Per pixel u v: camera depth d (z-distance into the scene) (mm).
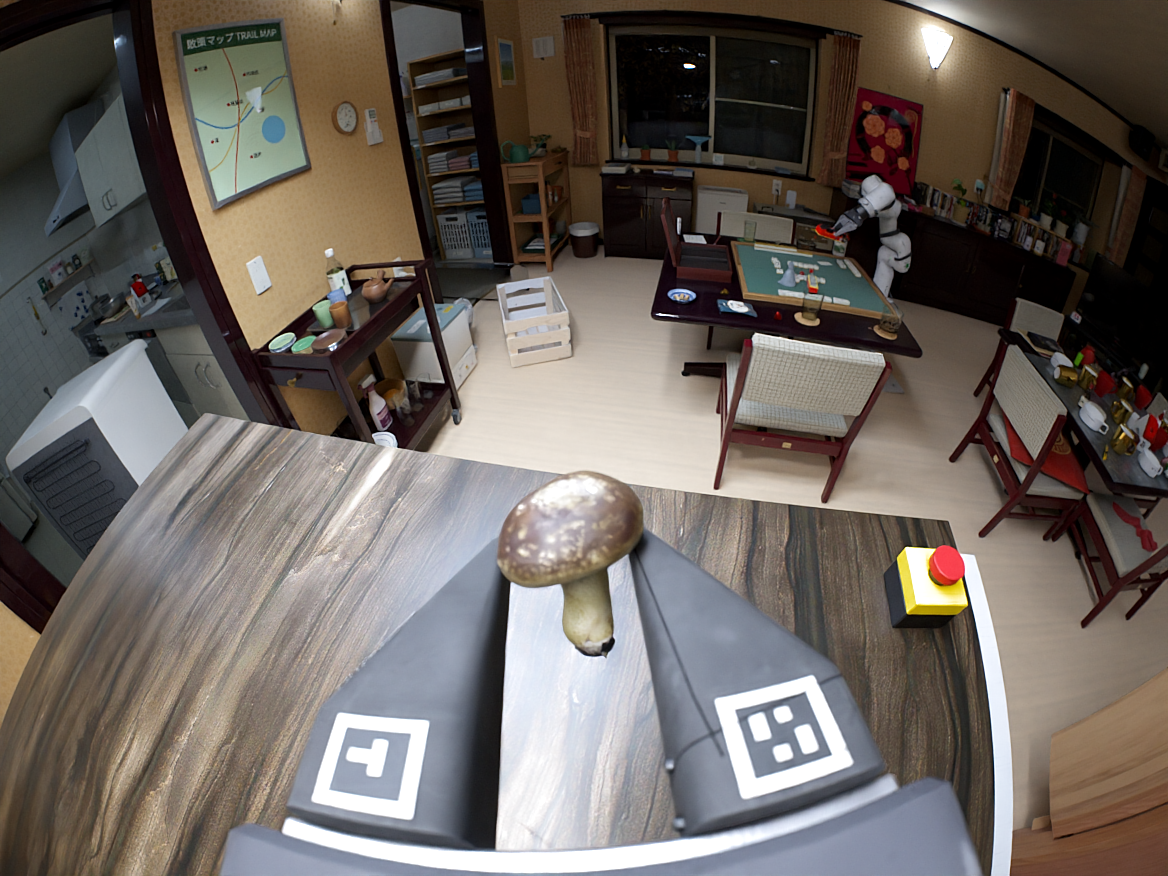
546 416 1959
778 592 403
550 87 2770
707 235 2049
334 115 1251
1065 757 385
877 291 1517
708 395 2008
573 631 122
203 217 900
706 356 2250
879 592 384
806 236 2750
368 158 1535
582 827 259
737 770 51
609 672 360
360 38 1208
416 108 2728
